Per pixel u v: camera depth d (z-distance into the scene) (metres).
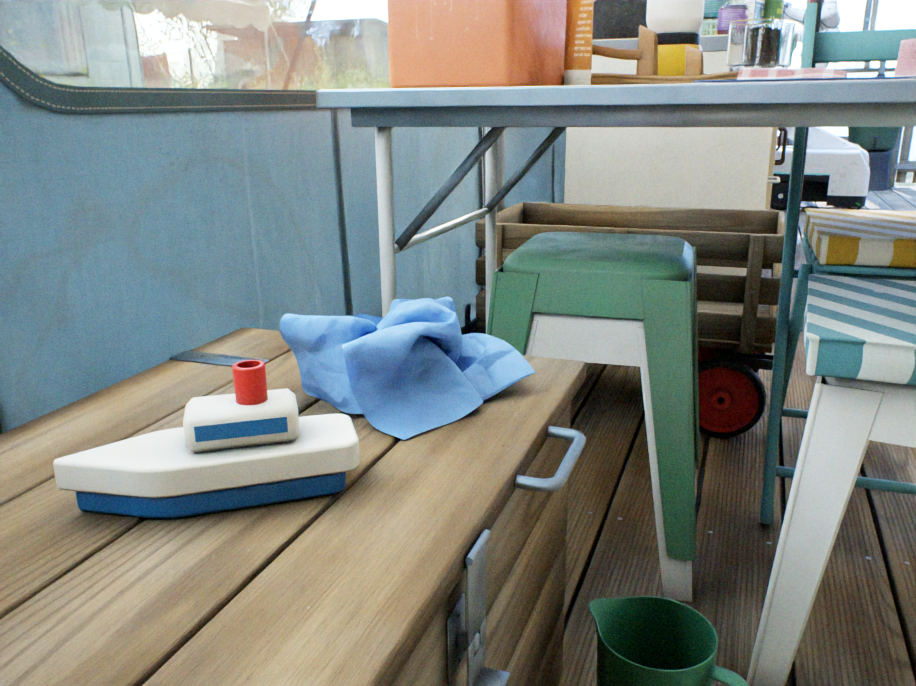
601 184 2.158
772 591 0.950
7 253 0.743
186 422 0.526
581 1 1.052
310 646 0.407
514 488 0.603
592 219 2.049
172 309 0.974
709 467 1.588
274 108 1.141
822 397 0.886
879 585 1.202
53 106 0.779
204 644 0.410
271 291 1.161
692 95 0.846
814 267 1.257
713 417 1.720
